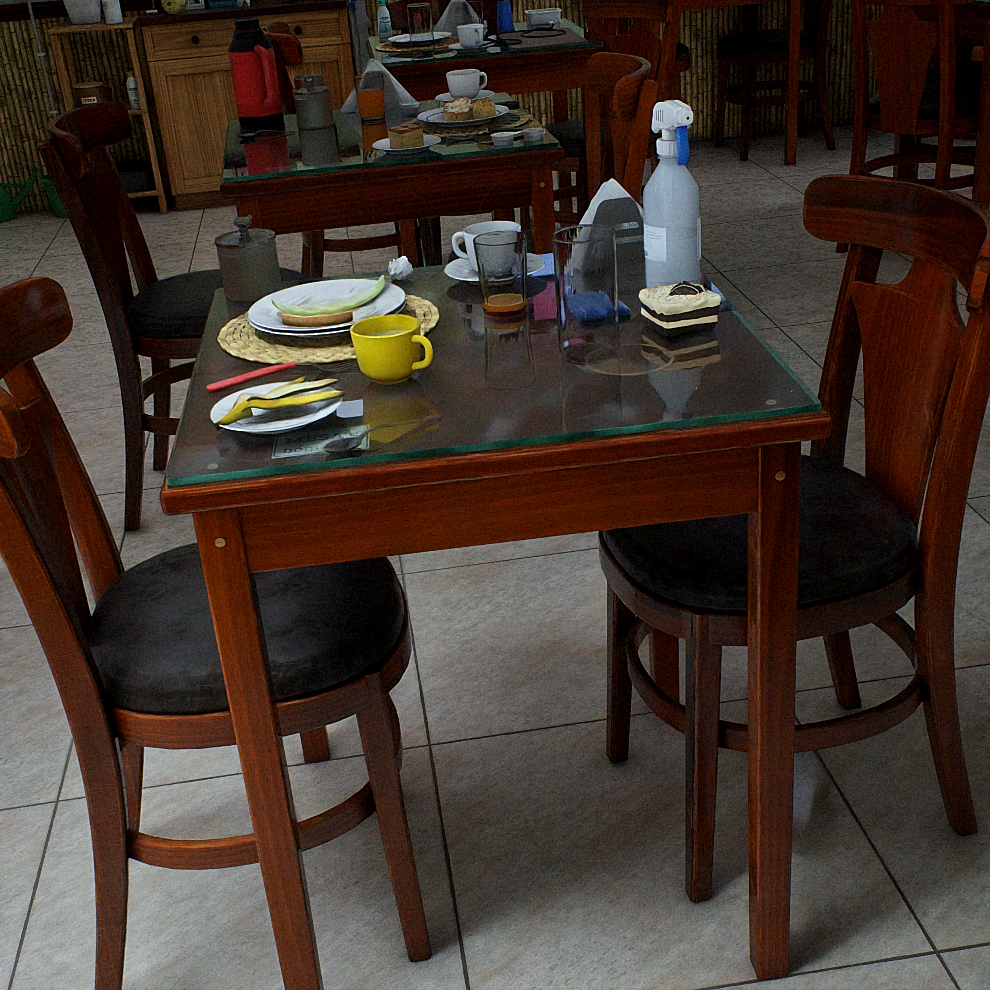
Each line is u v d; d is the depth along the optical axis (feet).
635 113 9.325
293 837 5.070
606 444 4.444
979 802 6.564
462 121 9.283
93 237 9.104
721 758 7.016
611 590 6.588
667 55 13.894
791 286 14.095
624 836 6.526
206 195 19.422
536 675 7.846
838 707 7.344
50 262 17.292
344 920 6.158
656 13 14.005
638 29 14.329
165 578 5.813
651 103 9.287
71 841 6.819
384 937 6.042
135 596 5.695
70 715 5.135
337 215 8.815
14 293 5.477
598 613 8.423
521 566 9.050
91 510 5.868
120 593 5.746
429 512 4.574
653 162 18.804
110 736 5.207
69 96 18.468
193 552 6.024
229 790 7.090
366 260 16.285
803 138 20.620
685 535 5.809
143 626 5.458
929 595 5.774
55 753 7.517
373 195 8.798
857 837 6.401
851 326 6.298
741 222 16.536
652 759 7.051
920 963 5.681
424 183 8.817
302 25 18.472
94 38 19.199
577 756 7.122
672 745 7.146
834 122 21.200
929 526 5.664
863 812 6.557
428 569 9.112
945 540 5.676
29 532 4.821
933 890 6.055
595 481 4.597
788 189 17.836
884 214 5.991
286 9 18.277
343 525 4.558
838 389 6.421
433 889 6.294
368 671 5.308
